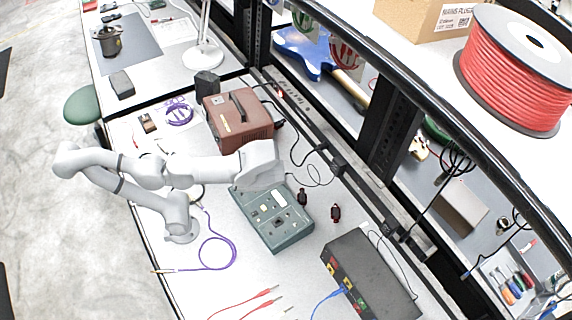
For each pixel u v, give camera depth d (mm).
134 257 1731
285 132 1323
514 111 361
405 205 1165
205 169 790
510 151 343
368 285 863
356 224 1095
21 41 3083
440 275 1181
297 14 1015
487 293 916
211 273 953
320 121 1179
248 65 1559
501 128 367
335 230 1076
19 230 1704
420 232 934
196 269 950
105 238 1776
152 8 1886
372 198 1030
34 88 2546
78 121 1659
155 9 1907
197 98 1337
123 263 1699
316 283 960
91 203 1907
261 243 1029
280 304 913
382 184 1028
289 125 1348
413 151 1237
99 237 1774
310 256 1014
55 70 2717
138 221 1033
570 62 345
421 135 1291
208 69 1532
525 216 311
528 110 348
